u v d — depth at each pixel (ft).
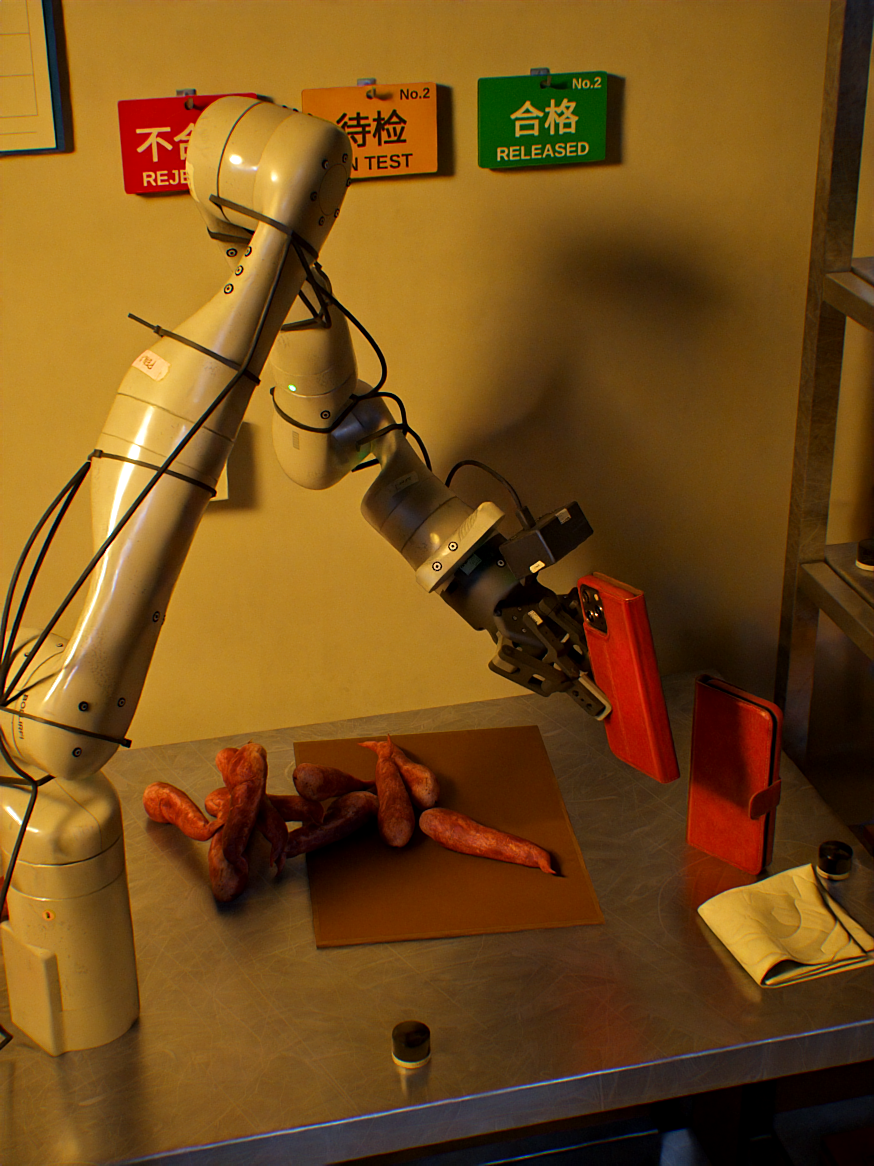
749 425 6.340
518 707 6.373
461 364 5.972
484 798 5.849
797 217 6.059
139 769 6.033
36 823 4.553
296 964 5.131
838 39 5.524
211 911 5.350
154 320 5.653
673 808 5.812
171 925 5.292
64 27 5.232
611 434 6.218
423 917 5.301
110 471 4.410
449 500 5.303
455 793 5.876
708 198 5.950
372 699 6.414
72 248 5.498
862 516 6.618
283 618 6.193
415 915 5.309
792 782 5.942
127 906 4.785
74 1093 4.676
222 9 5.321
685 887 5.441
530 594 5.333
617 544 6.404
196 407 4.407
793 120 5.913
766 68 5.817
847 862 5.450
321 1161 4.623
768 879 5.362
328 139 4.447
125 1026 4.875
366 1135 4.625
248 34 5.369
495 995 5.008
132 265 5.565
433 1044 4.833
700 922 5.291
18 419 5.675
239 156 4.434
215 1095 4.667
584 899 5.373
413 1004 4.977
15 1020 4.904
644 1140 7.221
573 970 5.101
